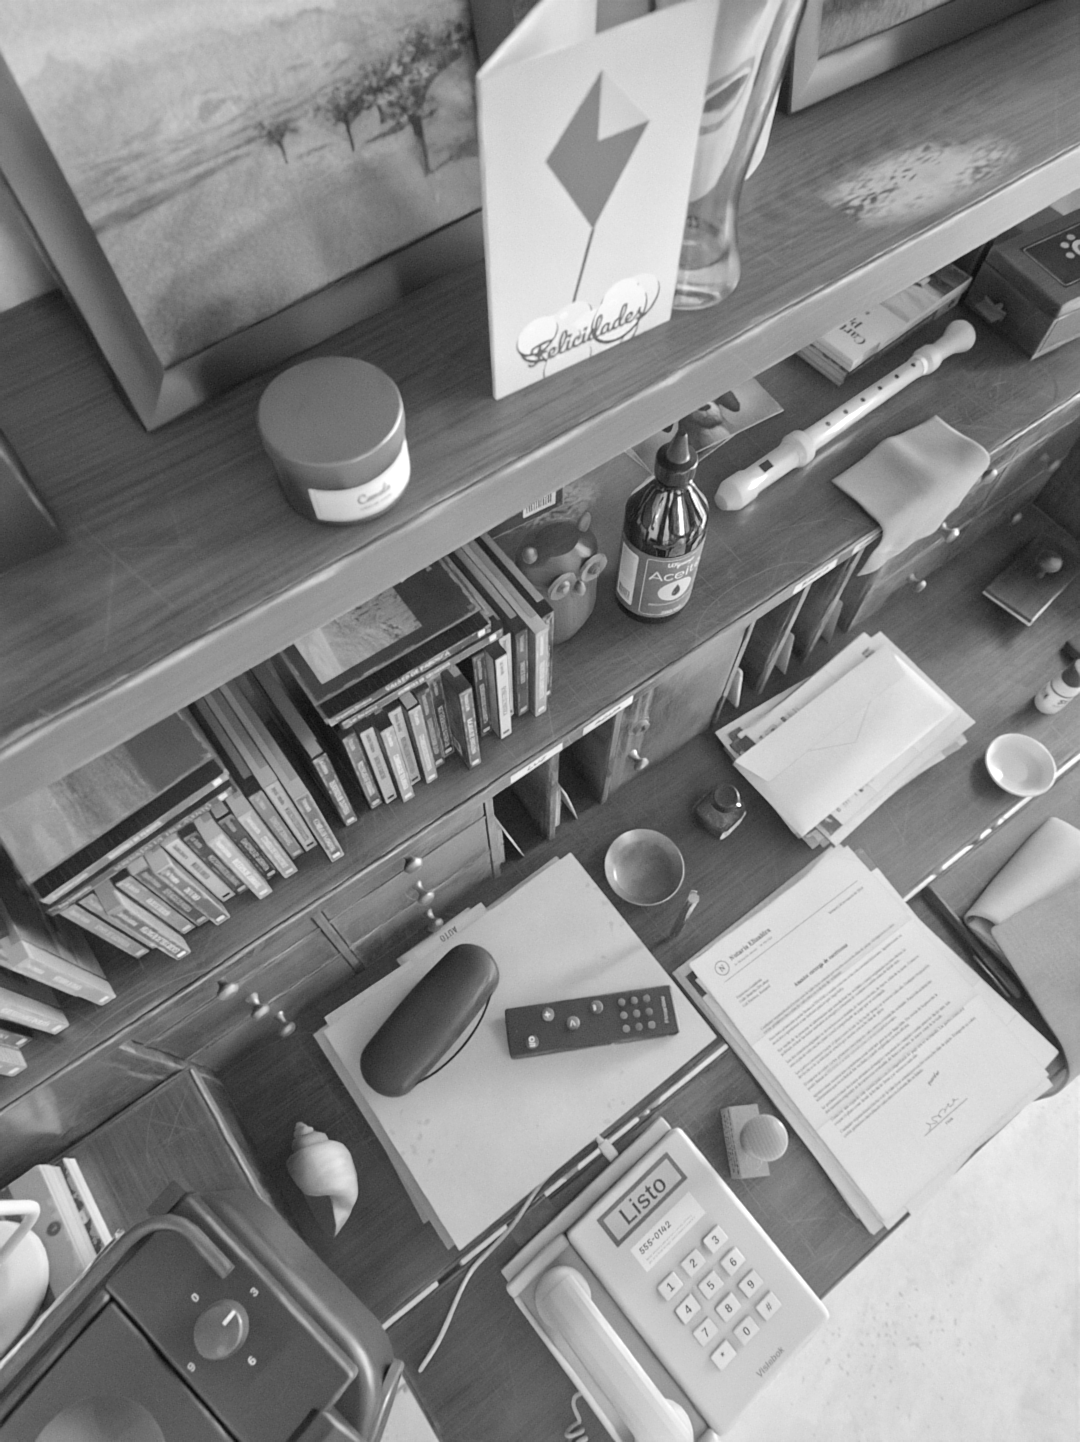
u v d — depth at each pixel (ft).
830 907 3.198
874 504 2.769
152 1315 1.987
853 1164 2.857
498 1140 2.813
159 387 1.595
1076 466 3.761
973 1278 3.852
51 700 1.413
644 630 2.592
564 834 3.369
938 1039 3.016
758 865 3.322
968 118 2.043
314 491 1.477
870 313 2.991
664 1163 2.751
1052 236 2.973
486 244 1.410
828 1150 2.882
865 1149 2.875
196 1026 2.580
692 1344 2.602
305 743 1.987
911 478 2.804
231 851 1.981
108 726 1.471
